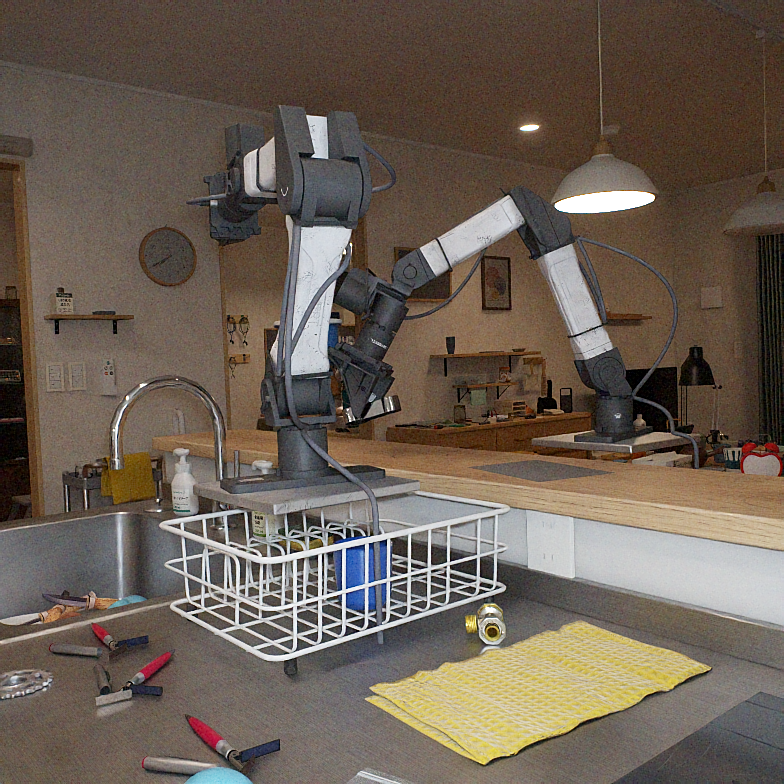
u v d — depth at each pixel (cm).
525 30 296.9
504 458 124.0
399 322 133.9
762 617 77.4
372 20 283.1
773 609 76.5
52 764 62.2
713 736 61.5
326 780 58.3
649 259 590.8
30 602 159.3
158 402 348.6
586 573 93.8
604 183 223.6
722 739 61.0
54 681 79.0
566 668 76.6
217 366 366.5
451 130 423.1
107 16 271.9
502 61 327.1
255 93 354.2
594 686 71.5
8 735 67.6
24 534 159.3
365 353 133.1
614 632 86.9
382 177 427.7
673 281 611.5
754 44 319.1
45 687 77.6
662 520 82.2
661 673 73.5
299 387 96.3
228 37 293.0
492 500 101.3
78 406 326.7
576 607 93.7
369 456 133.4
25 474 536.9
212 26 283.1
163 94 347.7
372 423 424.0
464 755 61.0
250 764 60.0
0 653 87.6
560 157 489.8
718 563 80.7
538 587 98.1
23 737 67.1
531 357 505.3
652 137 452.0
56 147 320.1
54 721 69.9
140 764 61.7
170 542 157.5
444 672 76.4
